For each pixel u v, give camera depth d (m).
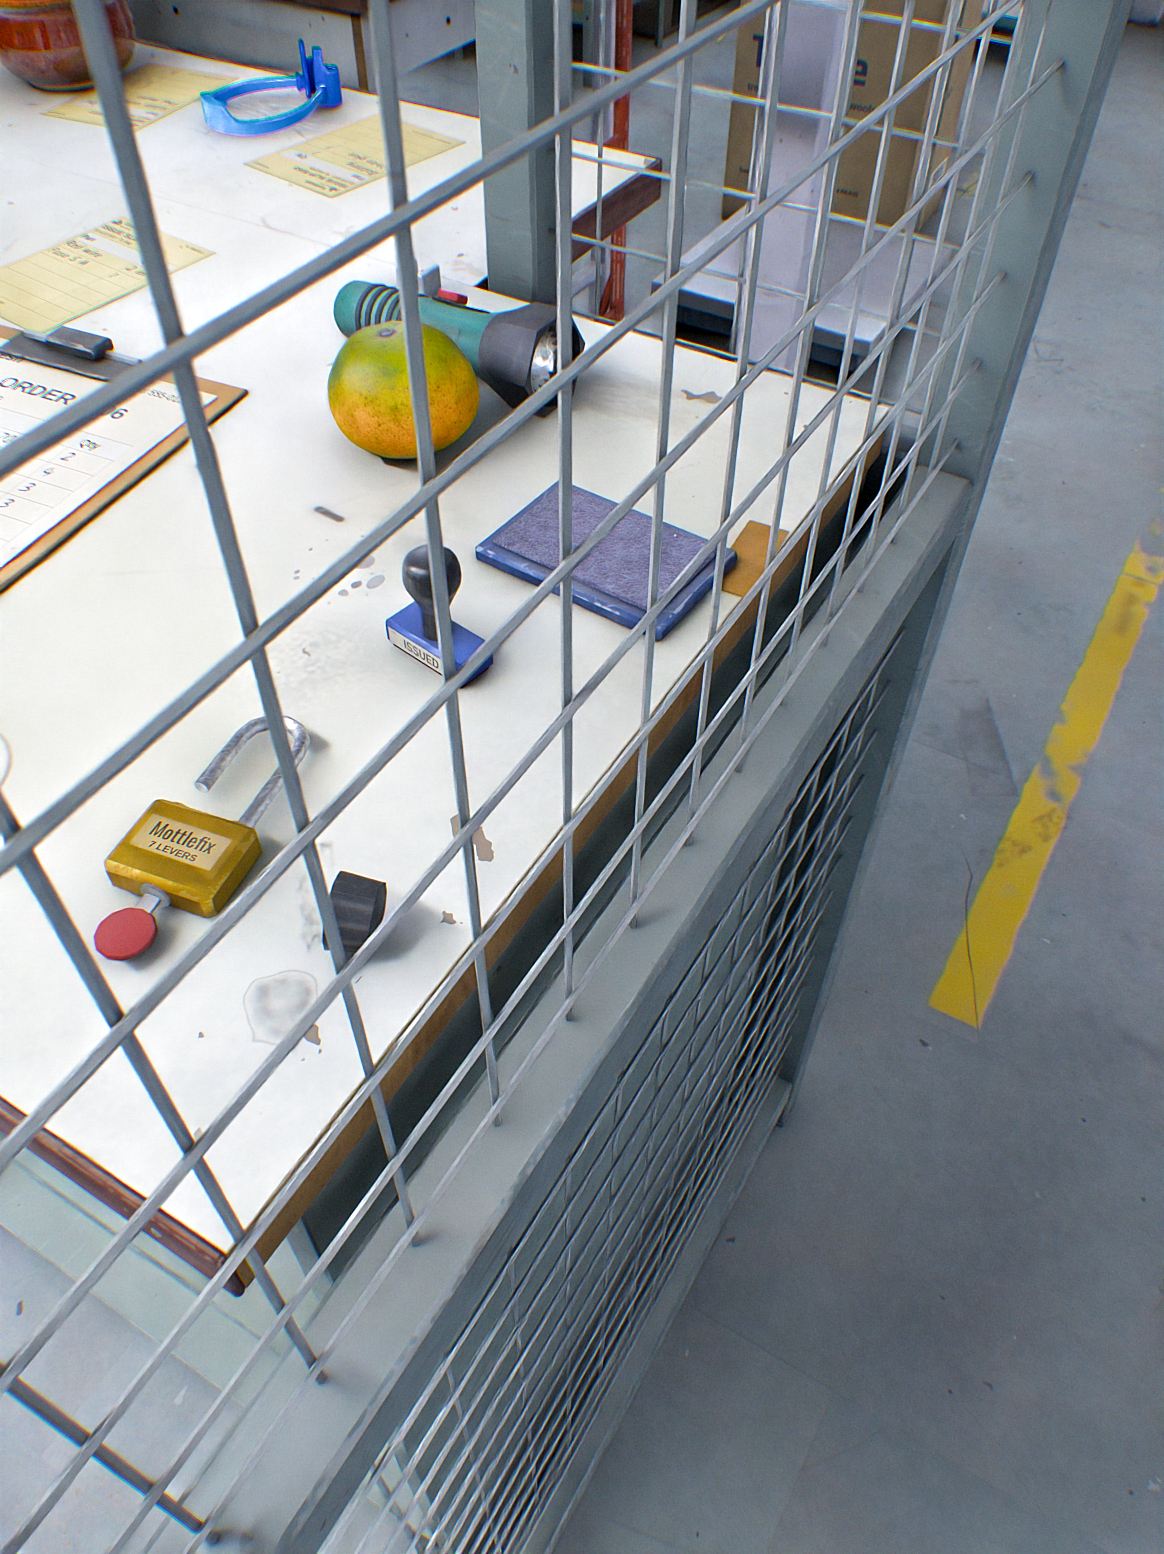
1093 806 1.666
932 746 1.743
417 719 0.245
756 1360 1.172
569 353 0.246
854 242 2.633
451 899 0.448
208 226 0.849
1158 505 2.158
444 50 1.712
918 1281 1.225
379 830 0.470
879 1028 1.426
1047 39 0.532
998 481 2.205
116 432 0.657
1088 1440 1.123
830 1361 1.172
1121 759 1.727
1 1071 0.398
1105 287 2.747
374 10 0.162
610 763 0.496
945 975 1.476
